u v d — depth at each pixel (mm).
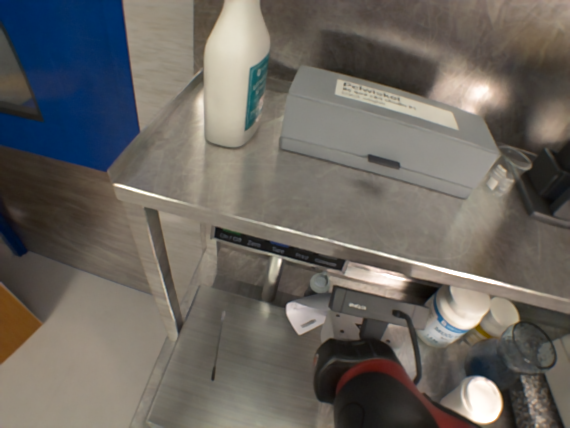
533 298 326
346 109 357
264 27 342
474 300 654
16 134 1023
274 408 553
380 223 356
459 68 452
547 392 639
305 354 629
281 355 622
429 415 240
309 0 436
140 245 426
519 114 475
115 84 799
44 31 718
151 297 1686
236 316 665
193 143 405
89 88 823
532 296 324
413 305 388
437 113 382
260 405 553
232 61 322
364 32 452
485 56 429
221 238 561
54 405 1253
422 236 352
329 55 490
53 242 1554
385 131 365
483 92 468
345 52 481
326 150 403
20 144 1057
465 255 341
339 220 351
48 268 1687
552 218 394
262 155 406
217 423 522
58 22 695
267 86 520
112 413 1277
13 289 1567
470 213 389
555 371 629
